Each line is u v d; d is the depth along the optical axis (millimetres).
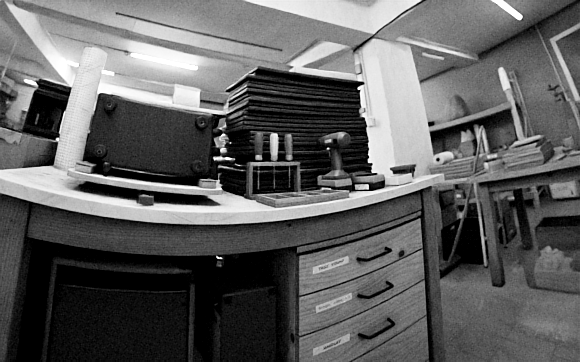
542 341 376
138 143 587
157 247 412
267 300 427
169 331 327
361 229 603
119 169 755
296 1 2363
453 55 3241
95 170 531
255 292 432
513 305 620
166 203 506
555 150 1153
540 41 2650
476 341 506
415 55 3150
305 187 830
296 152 900
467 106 3301
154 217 416
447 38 3029
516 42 3011
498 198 1458
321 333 386
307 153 915
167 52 4052
